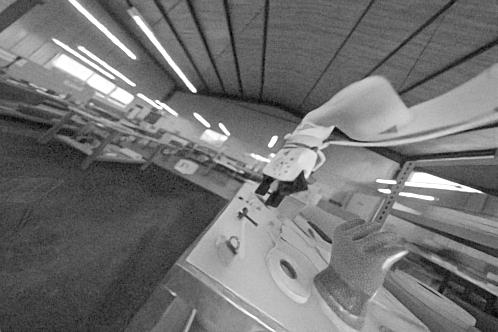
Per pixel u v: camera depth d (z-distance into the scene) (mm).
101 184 1072
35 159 1033
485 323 299
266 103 5857
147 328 158
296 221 639
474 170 409
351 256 209
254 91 5451
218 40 3584
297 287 206
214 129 5853
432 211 402
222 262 205
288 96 5057
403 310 271
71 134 2009
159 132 5441
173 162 3135
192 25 3380
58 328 354
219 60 4310
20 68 1589
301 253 341
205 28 3357
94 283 471
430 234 3012
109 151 1387
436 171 502
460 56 2015
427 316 277
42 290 406
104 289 466
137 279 537
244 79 4896
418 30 1945
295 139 212
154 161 2492
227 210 416
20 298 375
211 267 188
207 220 1207
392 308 262
